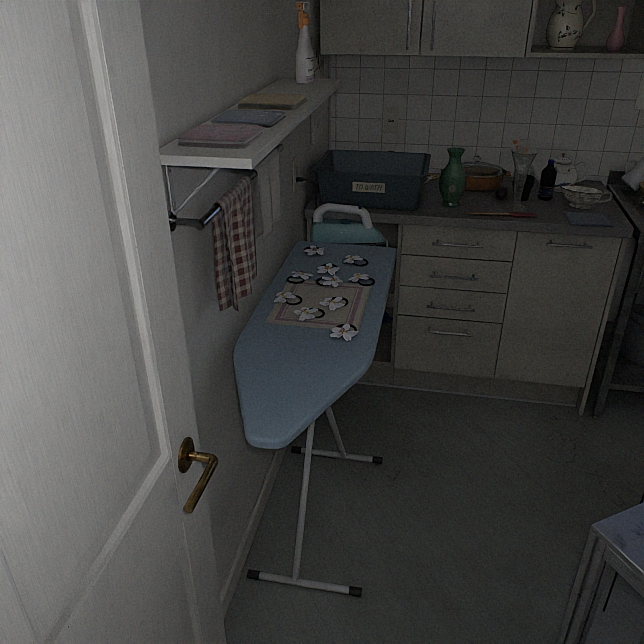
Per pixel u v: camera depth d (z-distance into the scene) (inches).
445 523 87.71
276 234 84.91
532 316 101.37
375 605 76.40
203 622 50.15
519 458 99.33
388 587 78.63
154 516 38.68
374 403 112.42
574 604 50.89
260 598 77.40
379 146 115.44
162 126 47.80
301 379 59.00
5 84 22.48
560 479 95.13
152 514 38.35
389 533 86.23
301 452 100.32
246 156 44.52
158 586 40.31
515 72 104.84
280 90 70.05
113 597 34.19
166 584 42.49
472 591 78.01
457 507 90.32
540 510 89.68
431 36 91.73
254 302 77.25
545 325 101.70
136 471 35.93
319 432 105.42
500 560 82.10
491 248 97.07
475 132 110.86
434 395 114.40
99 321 30.39
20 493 25.50
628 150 107.33
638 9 93.64
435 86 108.41
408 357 109.97
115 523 34.53
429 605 76.33
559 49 94.39
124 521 35.17
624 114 104.70
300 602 76.85
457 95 108.50
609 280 95.85
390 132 113.48
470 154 112.91
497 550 83.52
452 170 95.57
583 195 95.88
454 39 92.82
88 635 31.82
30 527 26.41
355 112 113.27
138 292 34.24
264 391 57.35
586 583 48.93
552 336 102.43
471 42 92.57
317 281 77.17
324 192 98.50
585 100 104.82
